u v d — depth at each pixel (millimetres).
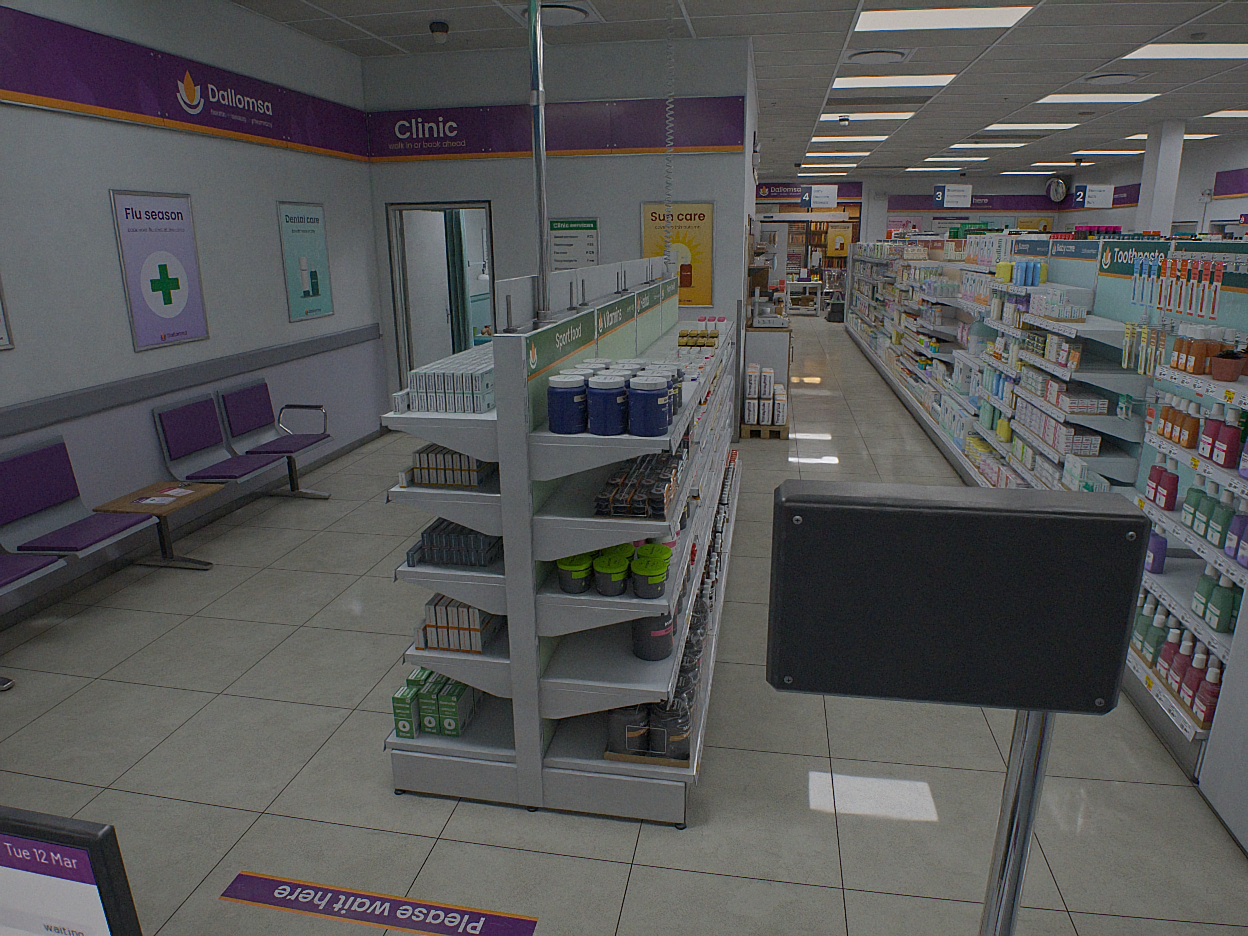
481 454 2206
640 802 2414
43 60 3695
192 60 4693
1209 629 2637
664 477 2336
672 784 2377
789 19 5659
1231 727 2343
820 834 2382
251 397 5364
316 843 2353
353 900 2143
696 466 2853
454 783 2520
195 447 4812
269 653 3467
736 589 4086
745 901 2138
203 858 2285
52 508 3835
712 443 3749
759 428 7123
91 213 4063
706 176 6464
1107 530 471
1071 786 2563
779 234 10043
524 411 2132
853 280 15153
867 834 2377
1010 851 553
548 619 2311
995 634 501
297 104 5790
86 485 4117
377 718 2990
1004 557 487
